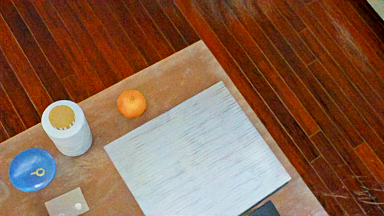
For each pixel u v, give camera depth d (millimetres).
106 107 917
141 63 1802
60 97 1699
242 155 885
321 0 2058
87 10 1854
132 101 876
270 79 1865
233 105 922
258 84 1848
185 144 876
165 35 1867
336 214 1694
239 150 888
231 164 875
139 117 920
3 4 1806
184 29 1891
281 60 1907
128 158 849
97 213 838
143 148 860
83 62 1766
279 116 1808
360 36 2017
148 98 938
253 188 864
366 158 1798
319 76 1907
